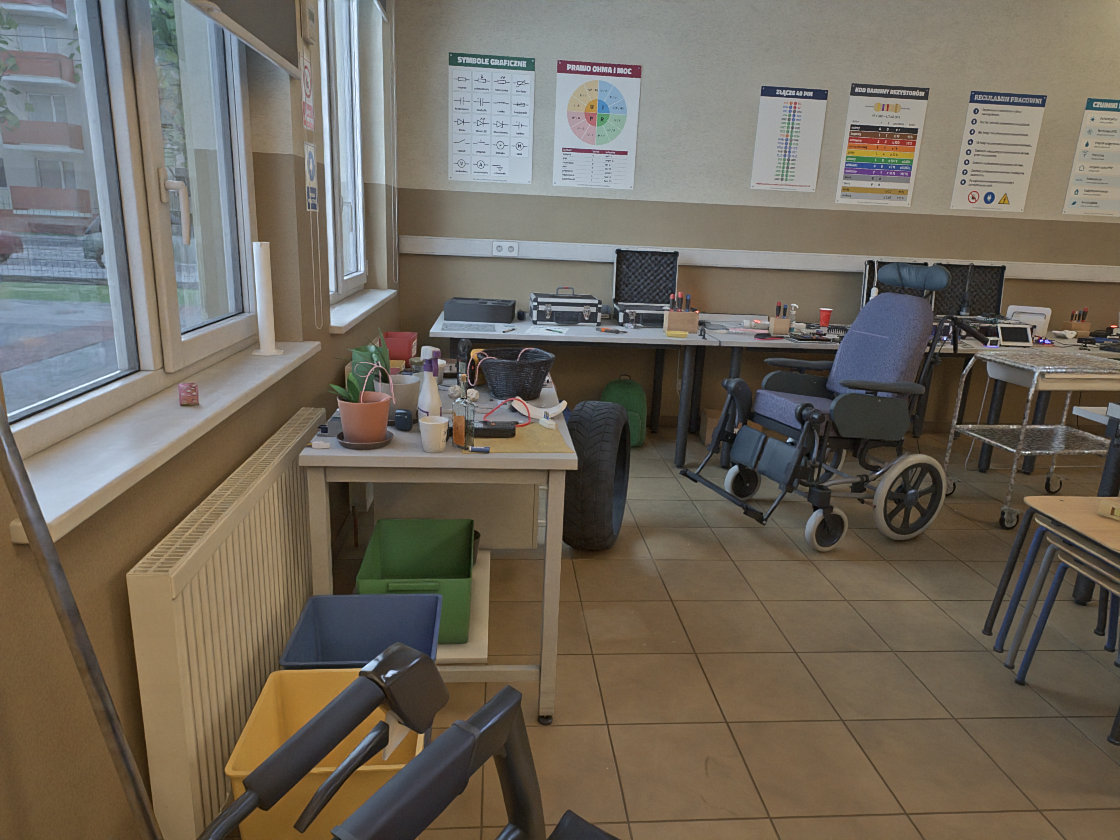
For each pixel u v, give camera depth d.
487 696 2.056
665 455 4.307
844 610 2.621
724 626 2.476
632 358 4.778
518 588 2.666
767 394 3.316
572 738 1.904
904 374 3.145
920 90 4.488
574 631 2.403
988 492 3.932
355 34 3.598
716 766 1.830
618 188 4.483
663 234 4.585
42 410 1.240
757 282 4.718
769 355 4.854
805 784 1.785
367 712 0.632
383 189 3.892
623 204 4.515
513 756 0.858
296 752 0.582
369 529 3.107
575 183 4.453
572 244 4.501
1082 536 1.876
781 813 1.693
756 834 1.630
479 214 4.456
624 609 2.555
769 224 4.627
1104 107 4.614
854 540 3.228
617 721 1.978
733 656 2.305
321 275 2.526
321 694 1.452
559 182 4.443
